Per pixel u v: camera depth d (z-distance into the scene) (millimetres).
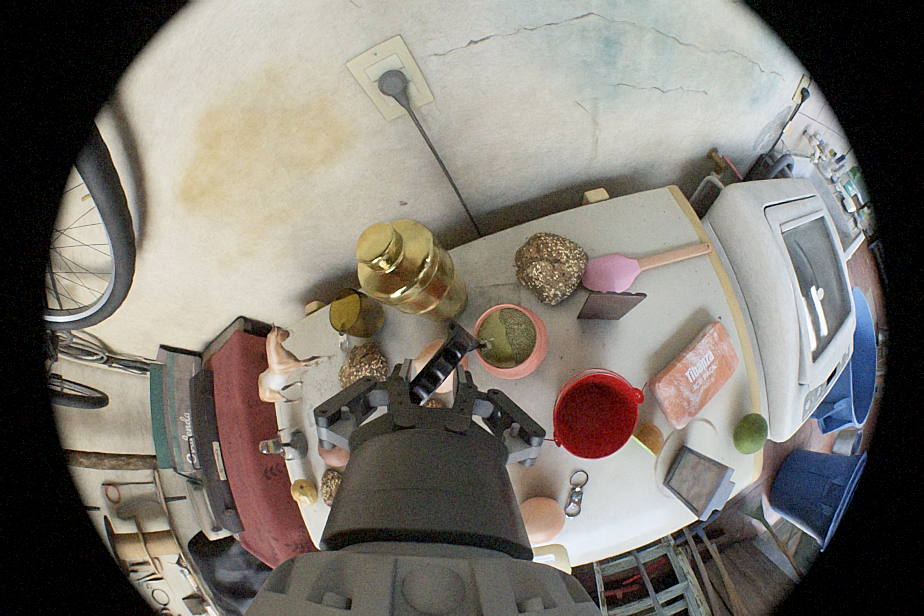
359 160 329
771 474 526
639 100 258
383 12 114
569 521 297
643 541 243
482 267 426
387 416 130
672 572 626
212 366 650
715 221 328
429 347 351
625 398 262
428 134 320
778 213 179
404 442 80
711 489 152
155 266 257
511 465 347
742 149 295
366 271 254
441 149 356
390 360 443
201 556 313
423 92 240
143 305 309
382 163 351
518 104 287
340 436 113
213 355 654
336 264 582
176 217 217
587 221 387
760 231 209
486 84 248
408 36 156
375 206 443
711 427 252
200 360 720
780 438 178
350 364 422
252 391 585
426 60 196
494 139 354
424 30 152
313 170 310
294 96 179
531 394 362
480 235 592
